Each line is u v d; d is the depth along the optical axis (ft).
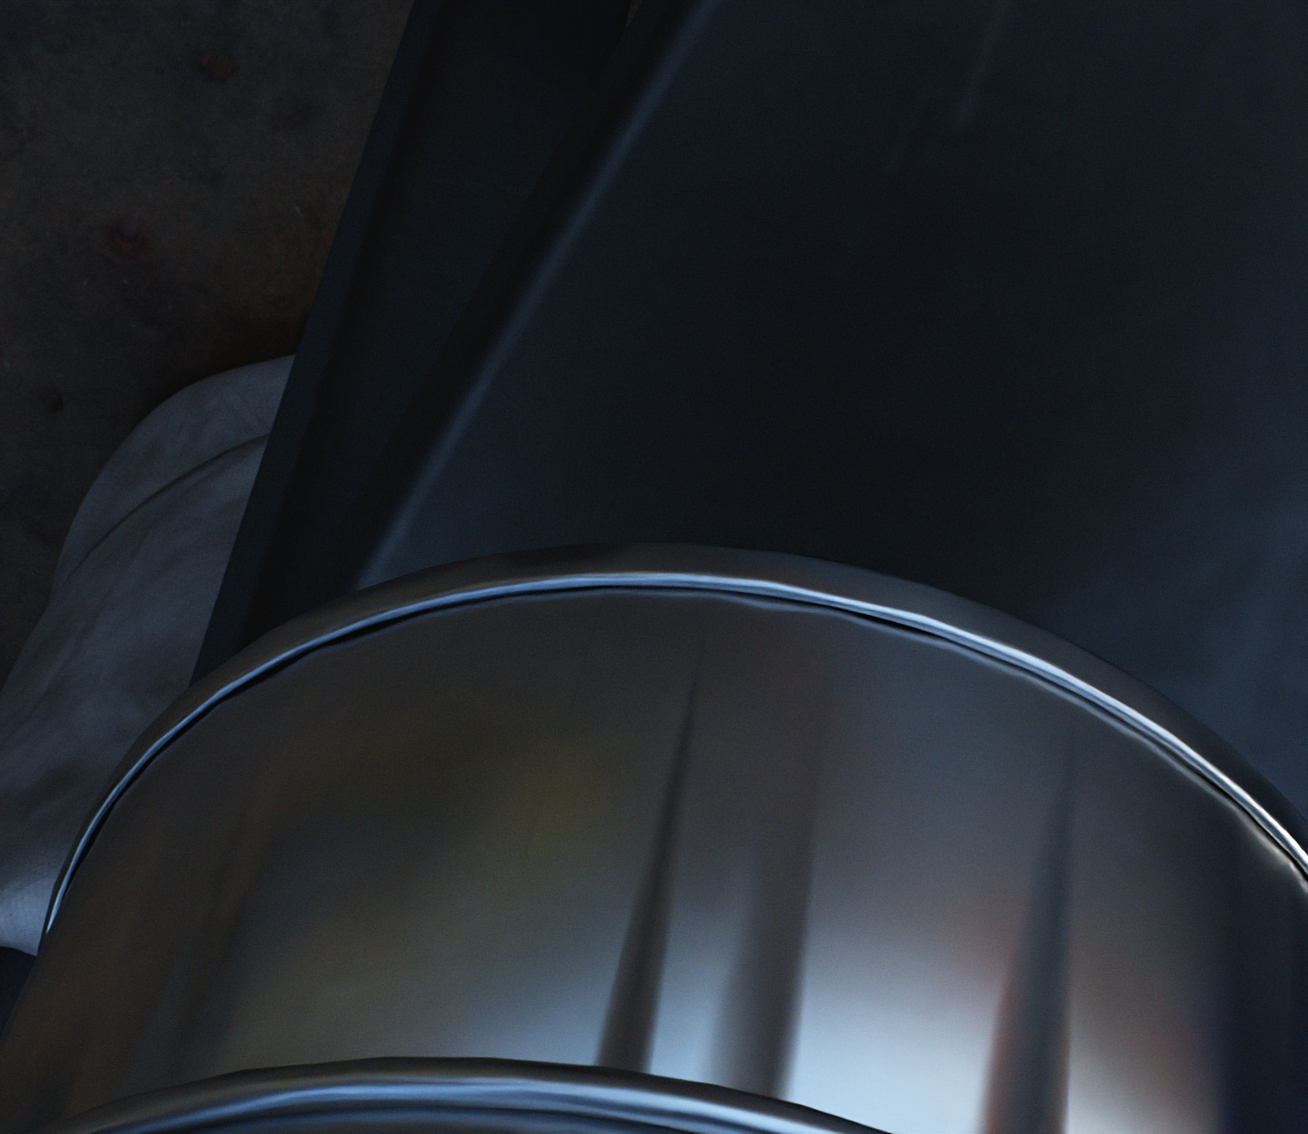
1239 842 0.423
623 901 0.372
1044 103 0.507
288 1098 0.346
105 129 3.588
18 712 3.167
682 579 0.422
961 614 0.422
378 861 0.387
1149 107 0.506
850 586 0.422
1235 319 0.527
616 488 0.556
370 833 0.392
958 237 0.522
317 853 0.393
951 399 0.540
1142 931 0.394
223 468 3.428
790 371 0.539
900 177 0.516
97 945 0.411
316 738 0.417
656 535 0.561
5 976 3.526
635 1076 0.340
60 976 0.415
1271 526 0.550
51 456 3.854
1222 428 0.539
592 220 0.525
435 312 2.277
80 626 3.262
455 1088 0.341
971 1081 0.359
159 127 3.582
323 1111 0.347
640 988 0.360
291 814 0.404
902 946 0.372
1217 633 0.564
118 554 3.358
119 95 3.561
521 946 0.367
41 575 3.959
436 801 0.393
